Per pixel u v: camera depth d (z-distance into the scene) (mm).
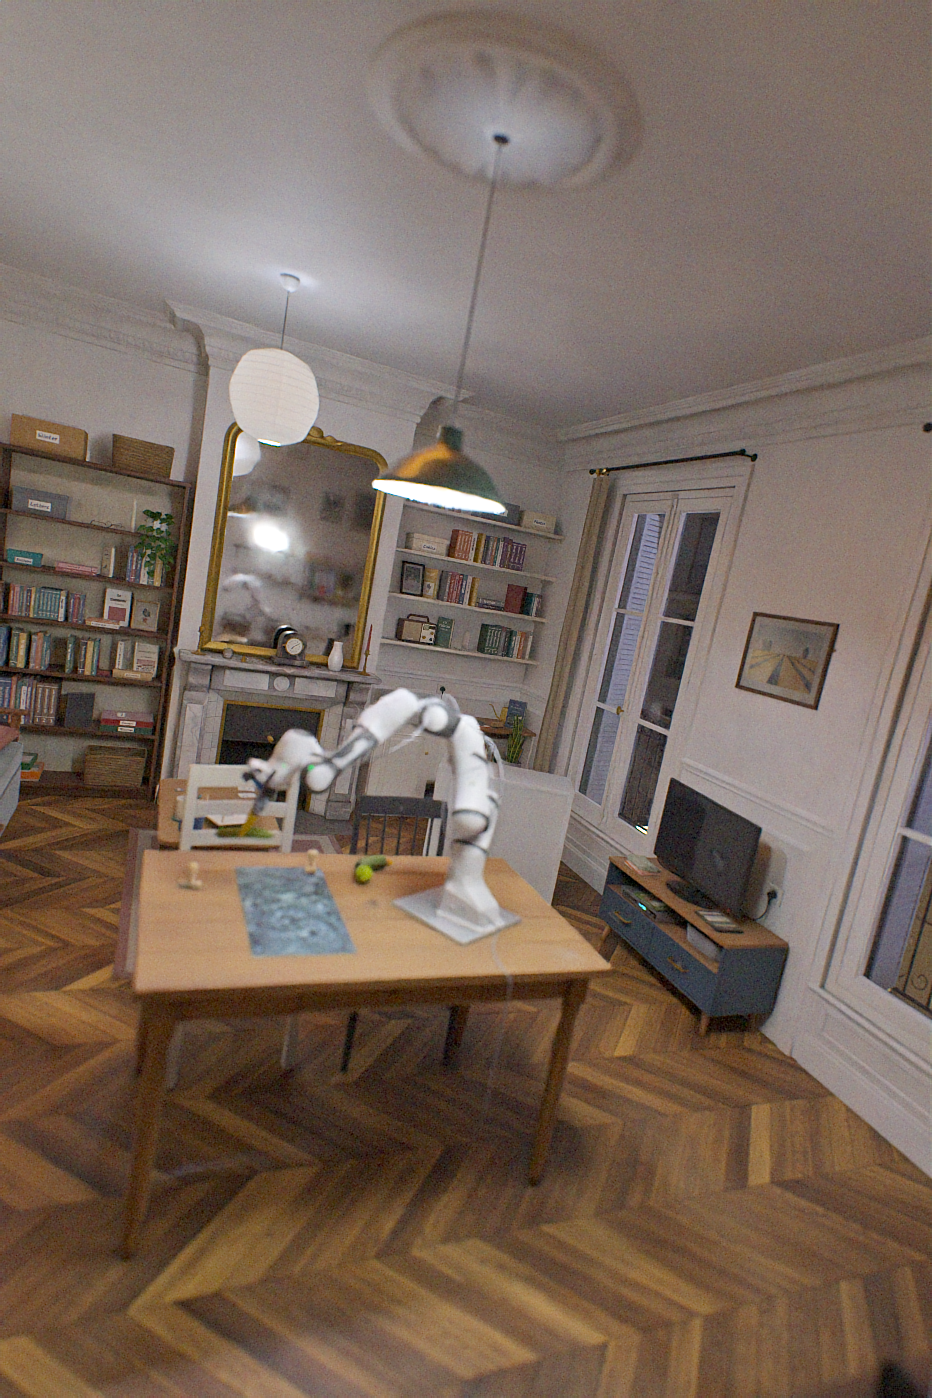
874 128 1774
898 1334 2096
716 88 1731
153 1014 1762
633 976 3766
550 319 3301
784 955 3371
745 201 2147
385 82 1898
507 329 3528
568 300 3059
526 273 2878
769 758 3629
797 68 1634
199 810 2744
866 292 2555
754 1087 3052
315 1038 2831
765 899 3553
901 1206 2568
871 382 3247
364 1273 1957
